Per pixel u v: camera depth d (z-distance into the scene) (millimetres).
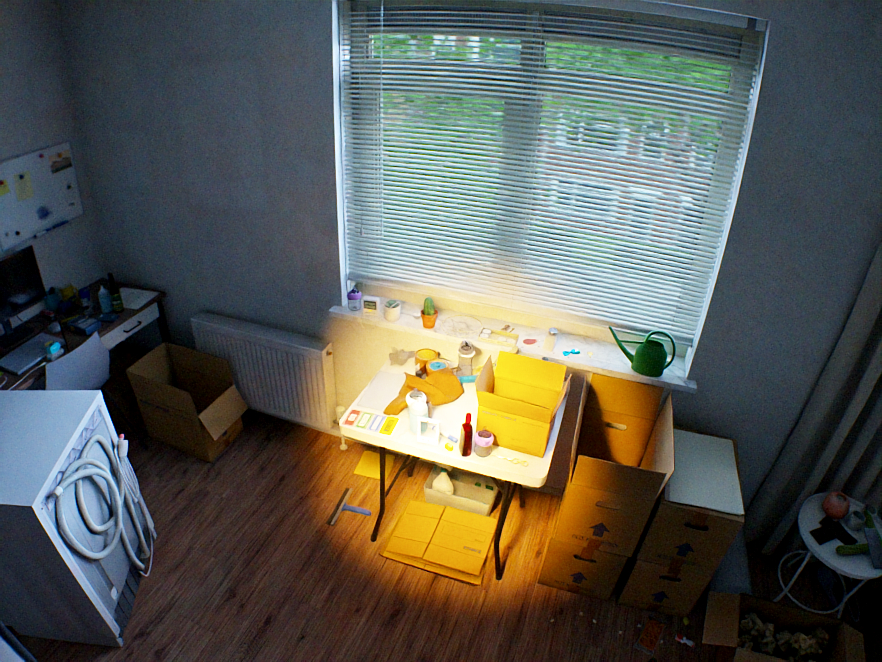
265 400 2915
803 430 1931
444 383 2203
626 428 2340
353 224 2423
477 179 2109
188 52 2191
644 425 2190
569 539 2001
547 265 2186
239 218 2545
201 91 2270
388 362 2395
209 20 2078
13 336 2428
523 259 2225
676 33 1684
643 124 1778
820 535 1752
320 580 2203
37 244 2591
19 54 2166
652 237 1977
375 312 2495
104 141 2627
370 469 2798
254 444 2937
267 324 2816
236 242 2625
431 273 2396
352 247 2475
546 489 2671
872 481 1838
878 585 2025
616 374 2166
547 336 2248
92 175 2784
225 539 2357
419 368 2356
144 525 2214
